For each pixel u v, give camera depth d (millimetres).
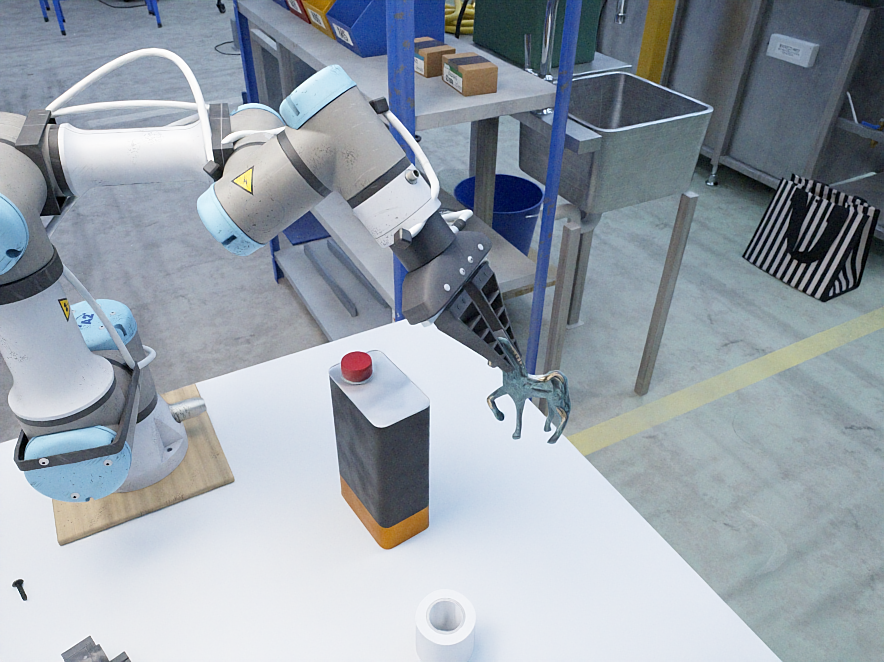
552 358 1763
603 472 1828
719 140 3156
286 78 2454
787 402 2059
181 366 2151
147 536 778
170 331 2295
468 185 2276
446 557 762
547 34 1438
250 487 837
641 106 1769
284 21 1784
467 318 605
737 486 1796
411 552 766
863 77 2652
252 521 797
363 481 740
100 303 768
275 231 569
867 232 2428
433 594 670
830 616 1506
